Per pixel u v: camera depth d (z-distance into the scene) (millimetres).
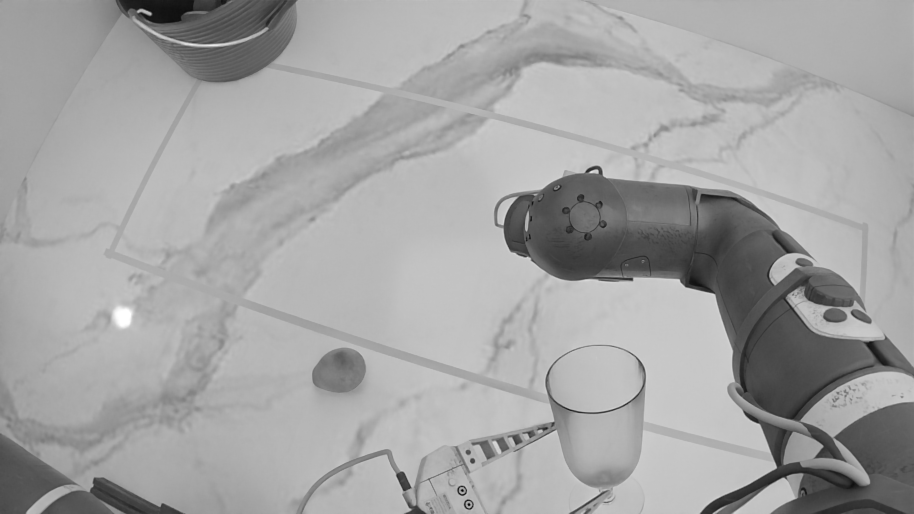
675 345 885
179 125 1022
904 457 195
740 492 213
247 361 878
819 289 306
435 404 858
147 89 1052
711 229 465
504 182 978
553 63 1060
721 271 420
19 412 839
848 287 307
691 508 802
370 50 1071
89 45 1064
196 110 1032
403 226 952
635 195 482
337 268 928
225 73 1009
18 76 898
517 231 601
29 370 865
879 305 903
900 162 1001
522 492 815
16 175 967
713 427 842
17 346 878
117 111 1037
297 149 1001
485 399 860
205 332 892
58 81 1009
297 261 932
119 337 888
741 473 817
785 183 980
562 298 912
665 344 886
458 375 872
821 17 927
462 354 883
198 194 973
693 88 1045
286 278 923
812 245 941
